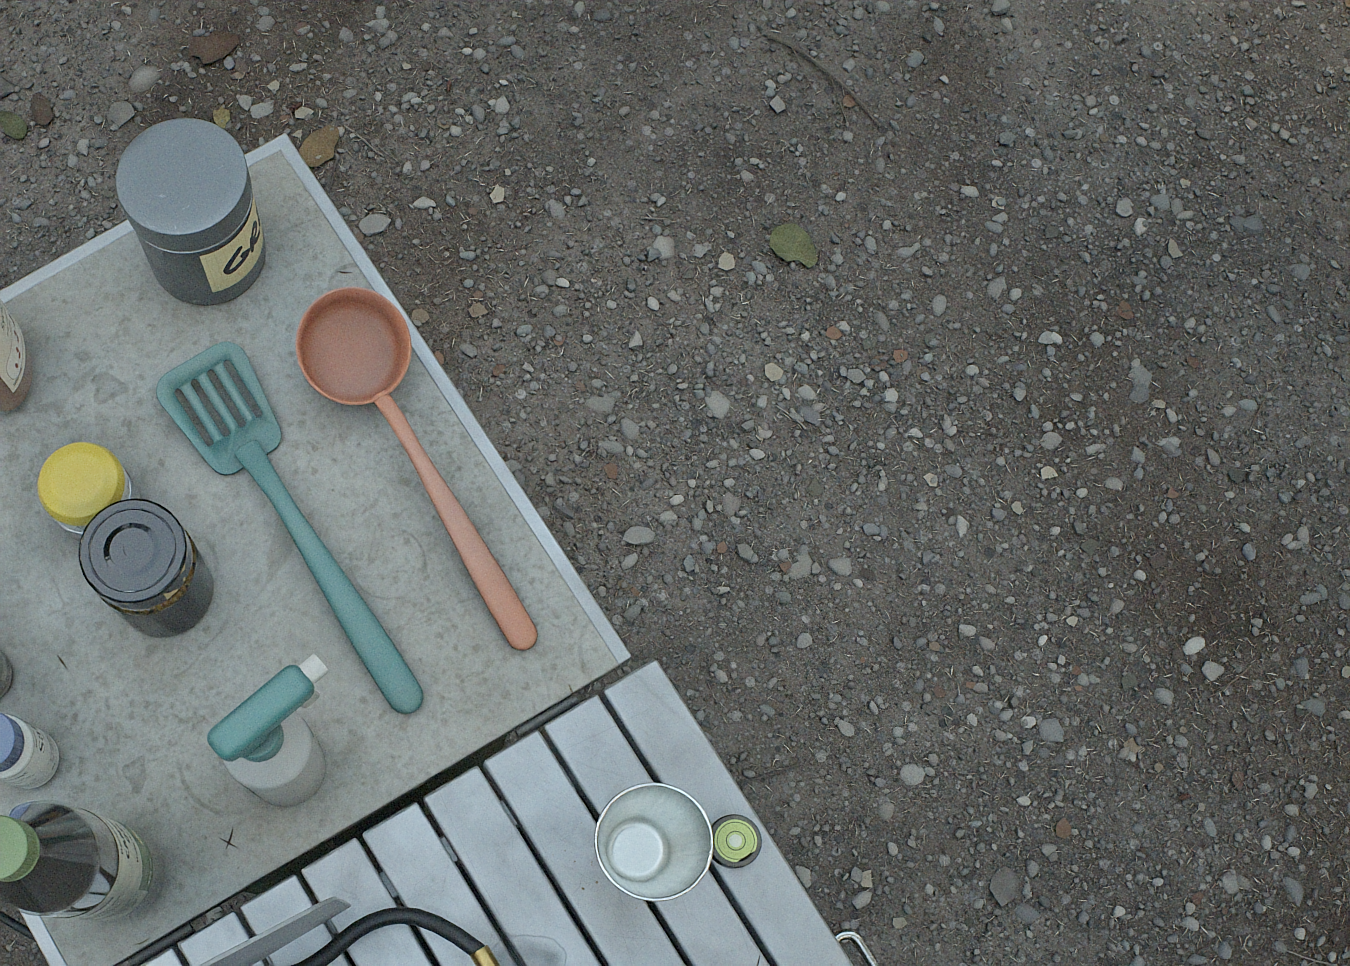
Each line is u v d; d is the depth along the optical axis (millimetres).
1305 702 1670
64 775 886
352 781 879
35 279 945
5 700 895
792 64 1836
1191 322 1756
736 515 1731
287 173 954
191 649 897
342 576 884
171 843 876
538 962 855
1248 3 1834
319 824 875
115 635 900
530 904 862
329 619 898
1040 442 1738
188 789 882
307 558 885
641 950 855
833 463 1741
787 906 857
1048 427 1736
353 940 842
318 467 916
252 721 703
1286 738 1661
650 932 856
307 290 938
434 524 906
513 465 1749
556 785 874
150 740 888
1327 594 1692
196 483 916
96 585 808
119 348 935
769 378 1761
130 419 926
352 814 876
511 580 898
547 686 886
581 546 1731
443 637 893
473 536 882
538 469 1750
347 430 919
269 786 777
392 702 877
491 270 1799
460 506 884
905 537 1719
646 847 858
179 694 892
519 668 888
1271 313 1754
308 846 873
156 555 810
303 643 896
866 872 1651
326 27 1868
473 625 894
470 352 1776
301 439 919
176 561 809
